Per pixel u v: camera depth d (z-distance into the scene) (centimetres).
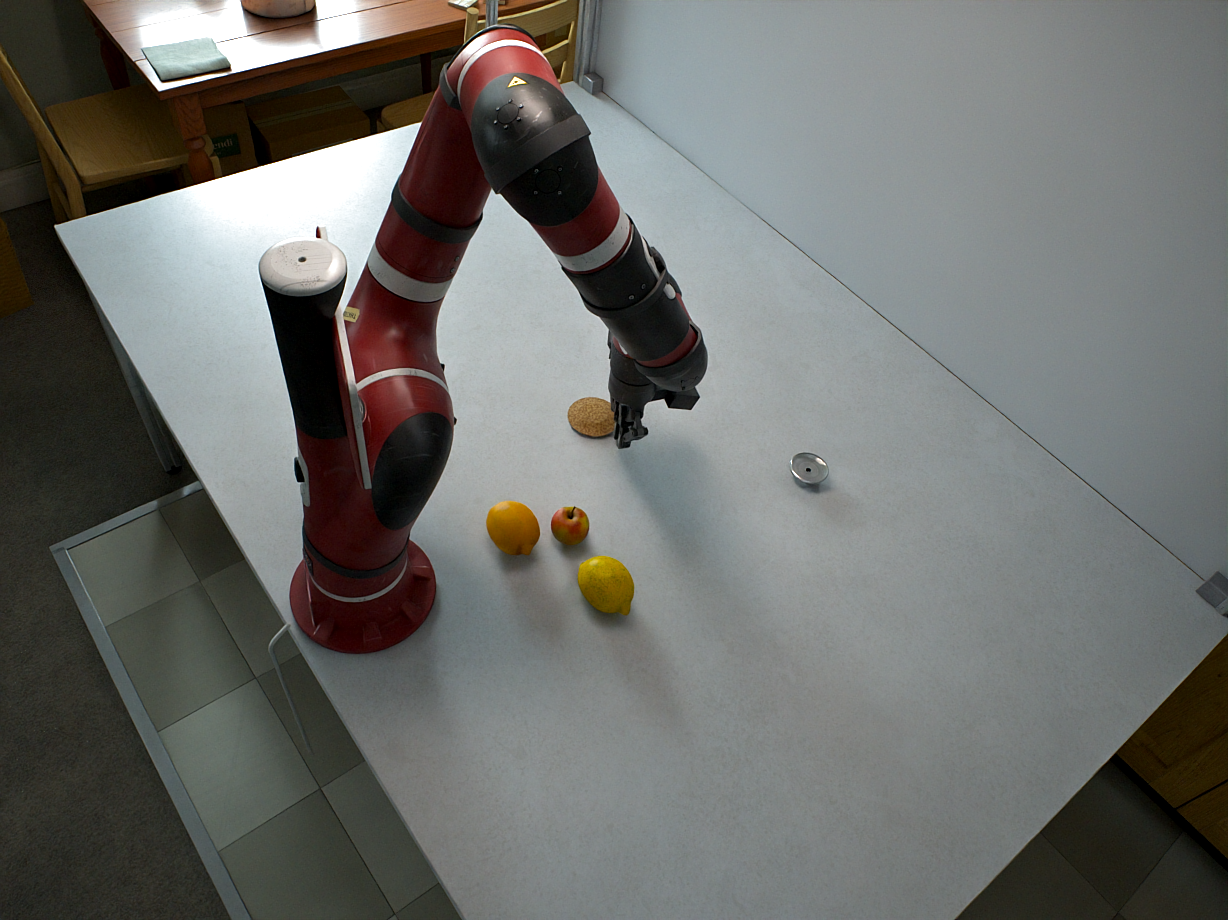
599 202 90.2
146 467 232.8
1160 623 146.6
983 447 166.8
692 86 202.8
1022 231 153.5
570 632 133.1
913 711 131.6
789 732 127.3
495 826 114.7
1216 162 125.0
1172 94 125.8
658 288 101.7
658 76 210.4
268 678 201.7
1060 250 149.4
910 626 140.7
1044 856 197.1
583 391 163.6
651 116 218.5
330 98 318.5
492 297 176.3
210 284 169.5
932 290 173.9
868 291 187.1
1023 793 125.6
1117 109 132.6
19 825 176.4
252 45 226.3
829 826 119.7
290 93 324.2
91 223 176.3
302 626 127.5
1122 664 140.8
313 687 201.7
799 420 165.4
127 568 214.3
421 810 114.8
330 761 191.9
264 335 162.9
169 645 203.6
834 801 121.9
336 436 100.4
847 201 181.4
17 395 242.2
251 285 170.6
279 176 192.3
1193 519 150.4
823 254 192.8
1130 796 208.2
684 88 205.1
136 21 227.5
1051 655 140.4
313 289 84.1
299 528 138.6
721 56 191.9
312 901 174.7
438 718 122.6
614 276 96.8
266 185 189.9
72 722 190.2
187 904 171.6
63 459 231.2
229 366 157.3
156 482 230.3
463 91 91.1
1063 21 133.4
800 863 116.2
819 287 190.3
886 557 148.4
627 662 131.2
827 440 163.2
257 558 134.5
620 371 134.0
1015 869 194.6
